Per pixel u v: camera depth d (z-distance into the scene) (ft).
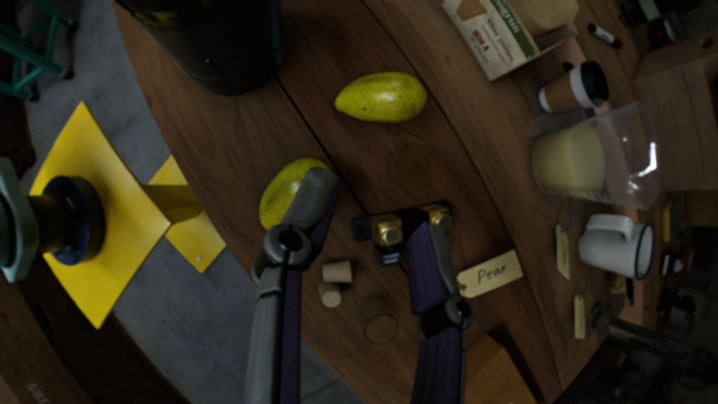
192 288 3.184
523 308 1.028
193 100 0.853
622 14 1.124
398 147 0.957
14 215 0.549
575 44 1.050
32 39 2.678
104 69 3.060
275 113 0.896
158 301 3.079
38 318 1.521
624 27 1.102
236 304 3.272
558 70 1.135
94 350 2.099
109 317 2.766
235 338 3.234
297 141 0.904
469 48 1.033
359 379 0.895
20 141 2.410
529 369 1.036
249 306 3.299
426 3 1.013
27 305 1.448
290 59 0.912
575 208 1.108
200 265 3.186
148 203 1.211
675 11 2.081
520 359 1.024
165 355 3.019
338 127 0.927
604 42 0.998
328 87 0.928
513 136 1.046
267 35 0.668
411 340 0.934
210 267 3.247
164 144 3.219
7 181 0.569
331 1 0.946
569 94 0.871
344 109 0.865
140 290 3.039
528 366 1.034
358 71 0.948
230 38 0.538
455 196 0.984
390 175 0.942
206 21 0.438
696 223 1.139
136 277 3.042
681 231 1.116
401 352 0.926
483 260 0.995
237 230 0.859
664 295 1.079
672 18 2.089
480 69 1.035
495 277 0.908
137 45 0.818
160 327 3.049
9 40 1.374
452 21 1.028
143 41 0.822
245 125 0.879
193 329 3.140
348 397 3.426
